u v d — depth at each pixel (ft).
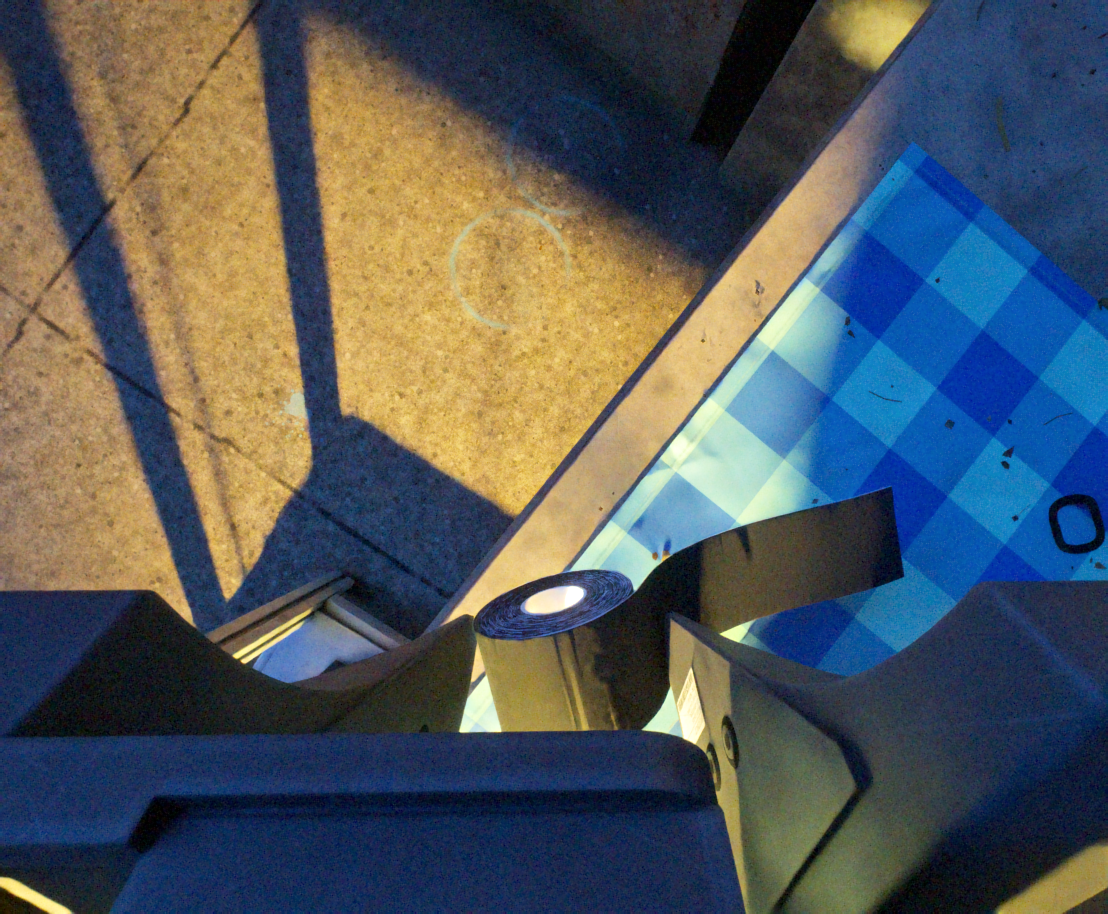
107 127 3.061
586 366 3.198
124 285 3.062
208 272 3.087
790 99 2.428
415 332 3.146
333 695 0.219
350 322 3.127
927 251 0.770
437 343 3.153
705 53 2.542
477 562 3.159
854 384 0.763
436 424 3.150
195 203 3.085
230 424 3.089
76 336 3.047
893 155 0.770
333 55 3.129
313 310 3.116
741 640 0.753
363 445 3.128
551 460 3.185
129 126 3.067
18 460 3.027
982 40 0.778
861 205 0.767
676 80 2.796
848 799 0.186
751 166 2.947
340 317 3.124
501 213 3.176
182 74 3.084
